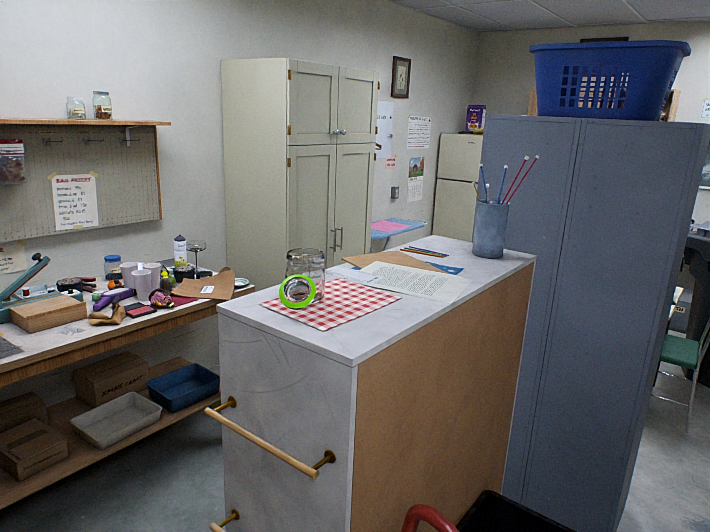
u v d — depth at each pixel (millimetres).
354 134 3214
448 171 5209
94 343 2044
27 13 2181
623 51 1779
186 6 2751
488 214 1596
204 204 3102
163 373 2943
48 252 2444
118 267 2589
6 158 2193
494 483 1853
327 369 972
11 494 1997
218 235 3235
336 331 1039
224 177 3161
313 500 1076
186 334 3192
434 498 1399
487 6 4171
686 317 4543
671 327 4633
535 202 2024
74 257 2547
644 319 1867
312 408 1020
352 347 972
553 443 2179
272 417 1106
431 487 1364
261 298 1200
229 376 1174
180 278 2592
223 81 2994
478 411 1547
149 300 2297
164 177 2852
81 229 2507
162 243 2927
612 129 1808
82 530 2188
